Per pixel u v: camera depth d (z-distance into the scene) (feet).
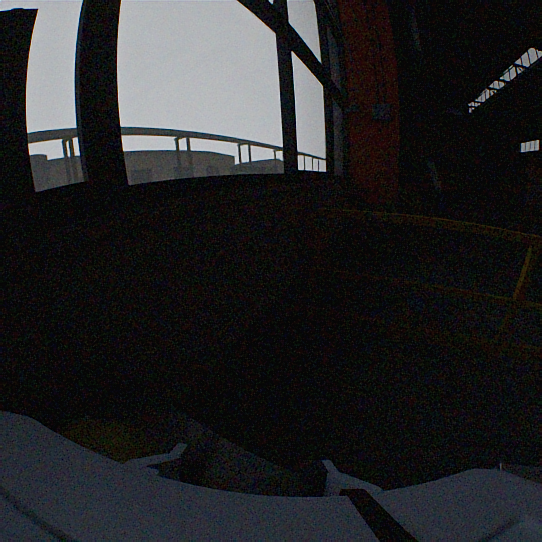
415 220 4.176
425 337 5.052
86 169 1.326
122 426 0.853
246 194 3.048
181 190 2.134
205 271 2.744
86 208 1.343
